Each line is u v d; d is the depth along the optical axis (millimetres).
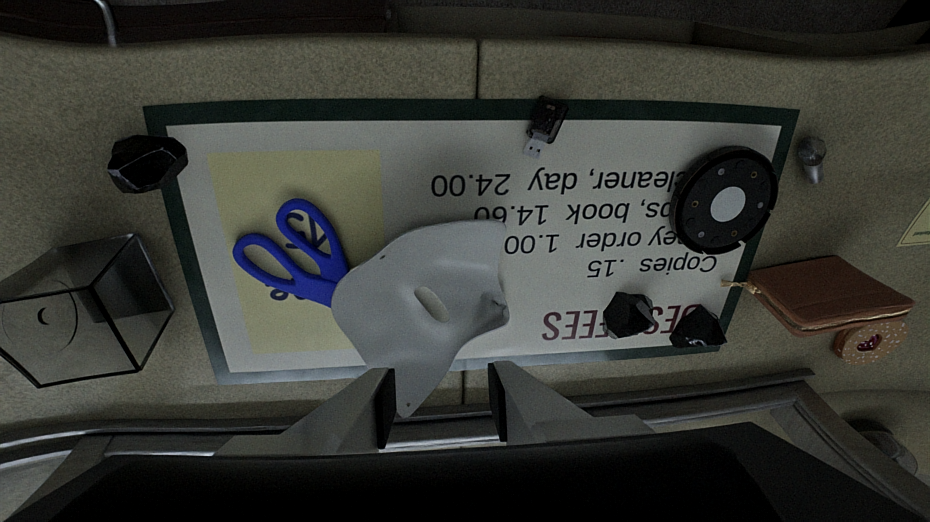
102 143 318
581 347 469
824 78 359
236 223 362
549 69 334
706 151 379
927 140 400
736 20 1246
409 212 375
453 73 327
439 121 342
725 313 471
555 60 331
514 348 459
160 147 316
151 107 312
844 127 383
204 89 312
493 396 144
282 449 78
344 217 370
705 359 502
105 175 330
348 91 325
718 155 365
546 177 374
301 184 353
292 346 426
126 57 293
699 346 461
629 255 421
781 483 50
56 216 340
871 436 588
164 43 303
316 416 107
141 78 302
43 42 291
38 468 467
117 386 427
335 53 312
